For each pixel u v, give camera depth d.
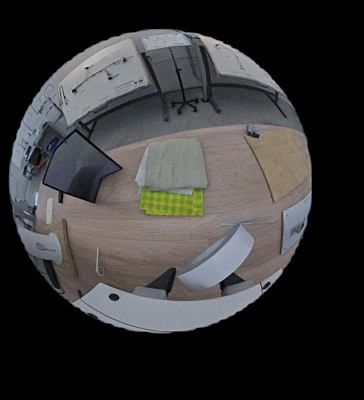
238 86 1.129
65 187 0.201
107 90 1.120
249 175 0.200
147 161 0.246
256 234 0.158
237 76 0.795
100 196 0.288
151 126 1.570
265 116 1.104
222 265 0.054
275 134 0.197
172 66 1.299
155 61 1.201
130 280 0.192
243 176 0.203
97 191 0.294
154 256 0.202
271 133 0.202
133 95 1.837
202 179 0.217
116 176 0.293
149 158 0.248
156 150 0.257
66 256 0.236
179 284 0.167
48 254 0.193
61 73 0.725
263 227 0.157
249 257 0.147
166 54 1.063
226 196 0.203
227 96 1.415
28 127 1.420
